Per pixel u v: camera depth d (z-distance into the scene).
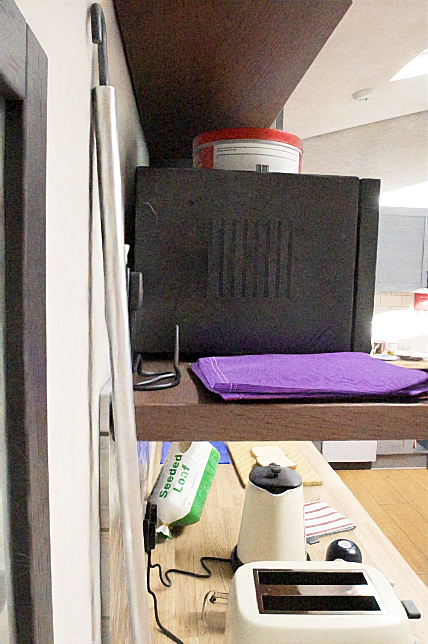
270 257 0.654
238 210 0.644
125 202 0.646
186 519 1.134
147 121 0.844
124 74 0.591
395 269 3.815
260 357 0.602
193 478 1.176
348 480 3.570
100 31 0.344
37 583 0.161
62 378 0.300
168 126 0.871
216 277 0.652
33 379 0.155
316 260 0.660
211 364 0.594
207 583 0.978
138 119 0.817
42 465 0.167
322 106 3.085
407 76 2.870
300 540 0.984
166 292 0.649
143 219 0.636
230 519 1.244
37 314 0.158
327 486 1.454
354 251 0.662
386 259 3.801
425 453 3.805
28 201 0.145
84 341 0.372
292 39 0.527
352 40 2.080
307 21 0.486
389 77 2.787
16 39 0.128
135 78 0.651
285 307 0.664
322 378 0.502
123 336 0.394
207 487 1.200
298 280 0.661
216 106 0.757
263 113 0.784
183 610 0.894
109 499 0.460
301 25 0.495
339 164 4.011
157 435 0.460
